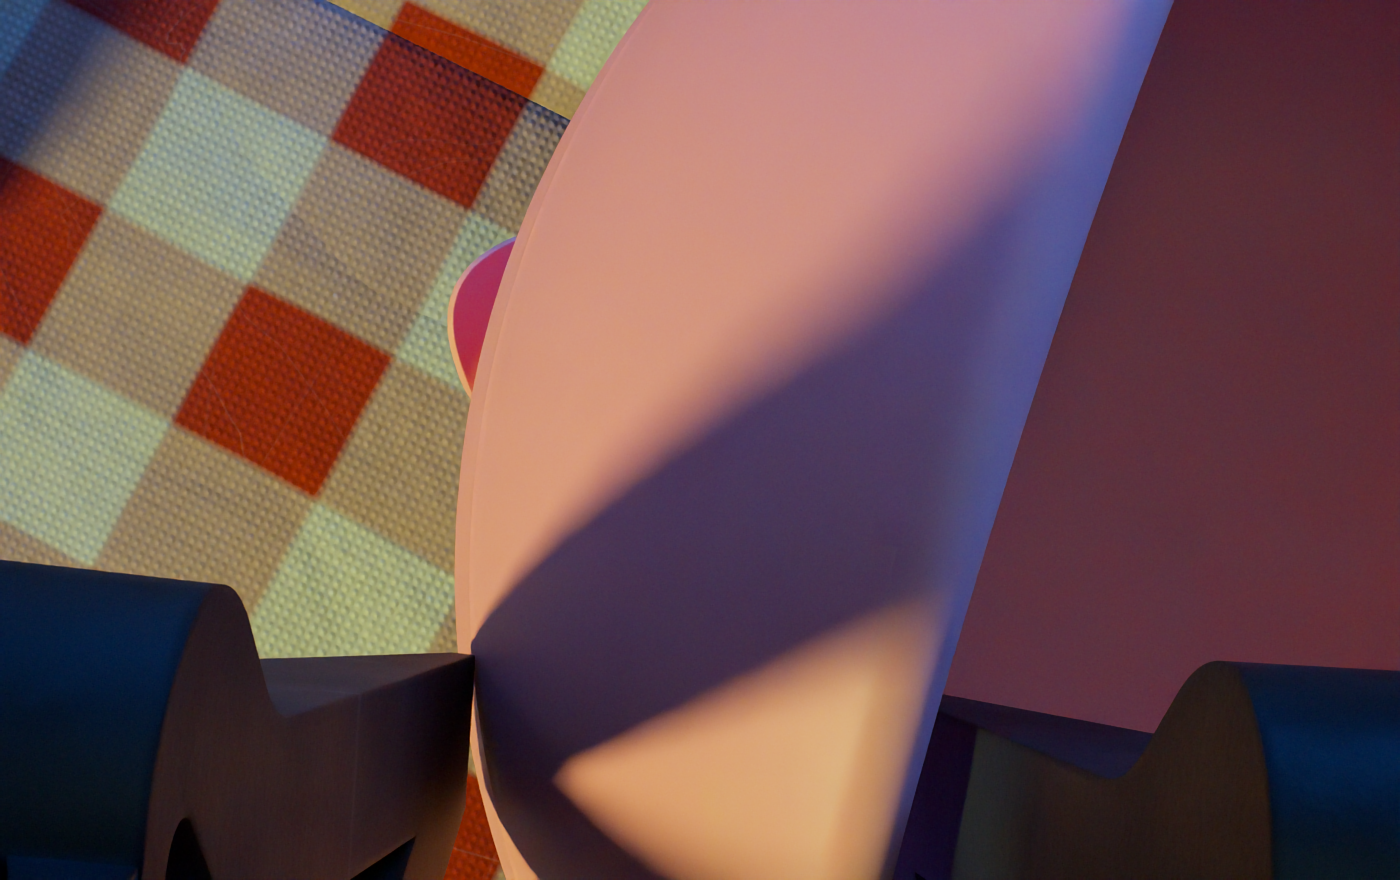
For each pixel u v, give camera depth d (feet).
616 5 1.287
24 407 1.263
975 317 0.467
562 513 0.526
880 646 0.469
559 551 0.526
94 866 0.323
